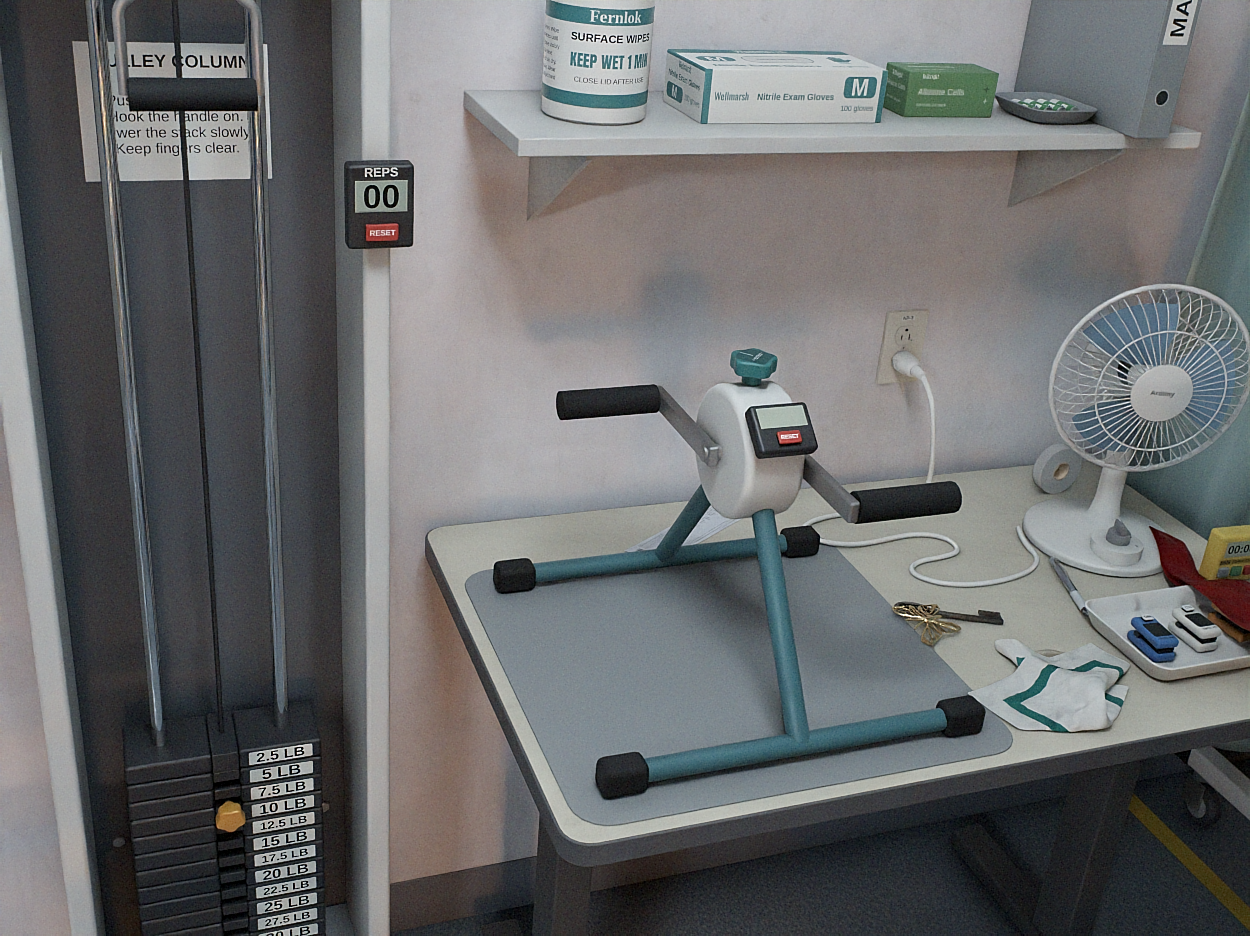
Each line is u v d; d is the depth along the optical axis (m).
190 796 1.745
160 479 1.700
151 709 1.715
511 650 1.616
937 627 1.718
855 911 2.311
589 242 1.790
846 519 1.411
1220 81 2.022
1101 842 2.090
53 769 1.609
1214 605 1.778
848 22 1.779
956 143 1.633
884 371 2.038
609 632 1.666
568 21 1.486
